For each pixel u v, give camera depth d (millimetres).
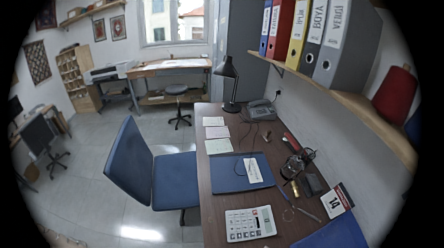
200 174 579
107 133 1761
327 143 545
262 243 330
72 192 868
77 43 1487
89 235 597
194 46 2294
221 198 487
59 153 1231
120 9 1543
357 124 369
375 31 169
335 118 493
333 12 193
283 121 958
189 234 847
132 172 554
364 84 300
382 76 227
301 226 360
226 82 1097
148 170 763
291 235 338
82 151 1382
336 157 479
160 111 2344
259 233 349
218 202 473
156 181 798
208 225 394
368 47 206
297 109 788
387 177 199
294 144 684
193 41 2331
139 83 2541
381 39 185
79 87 1875
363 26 166
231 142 758
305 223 366
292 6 402
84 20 1396
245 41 900
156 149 1607
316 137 627
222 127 866
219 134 809
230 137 793
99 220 757
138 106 2134
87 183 1028
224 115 984
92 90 2075
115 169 430
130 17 1698
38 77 968
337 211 332
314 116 639
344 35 190
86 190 957
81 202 826
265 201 471
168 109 2409
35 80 908
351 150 395
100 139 1635
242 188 507
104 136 1698
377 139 269
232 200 480
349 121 411
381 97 168
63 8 992
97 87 2051
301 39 350
